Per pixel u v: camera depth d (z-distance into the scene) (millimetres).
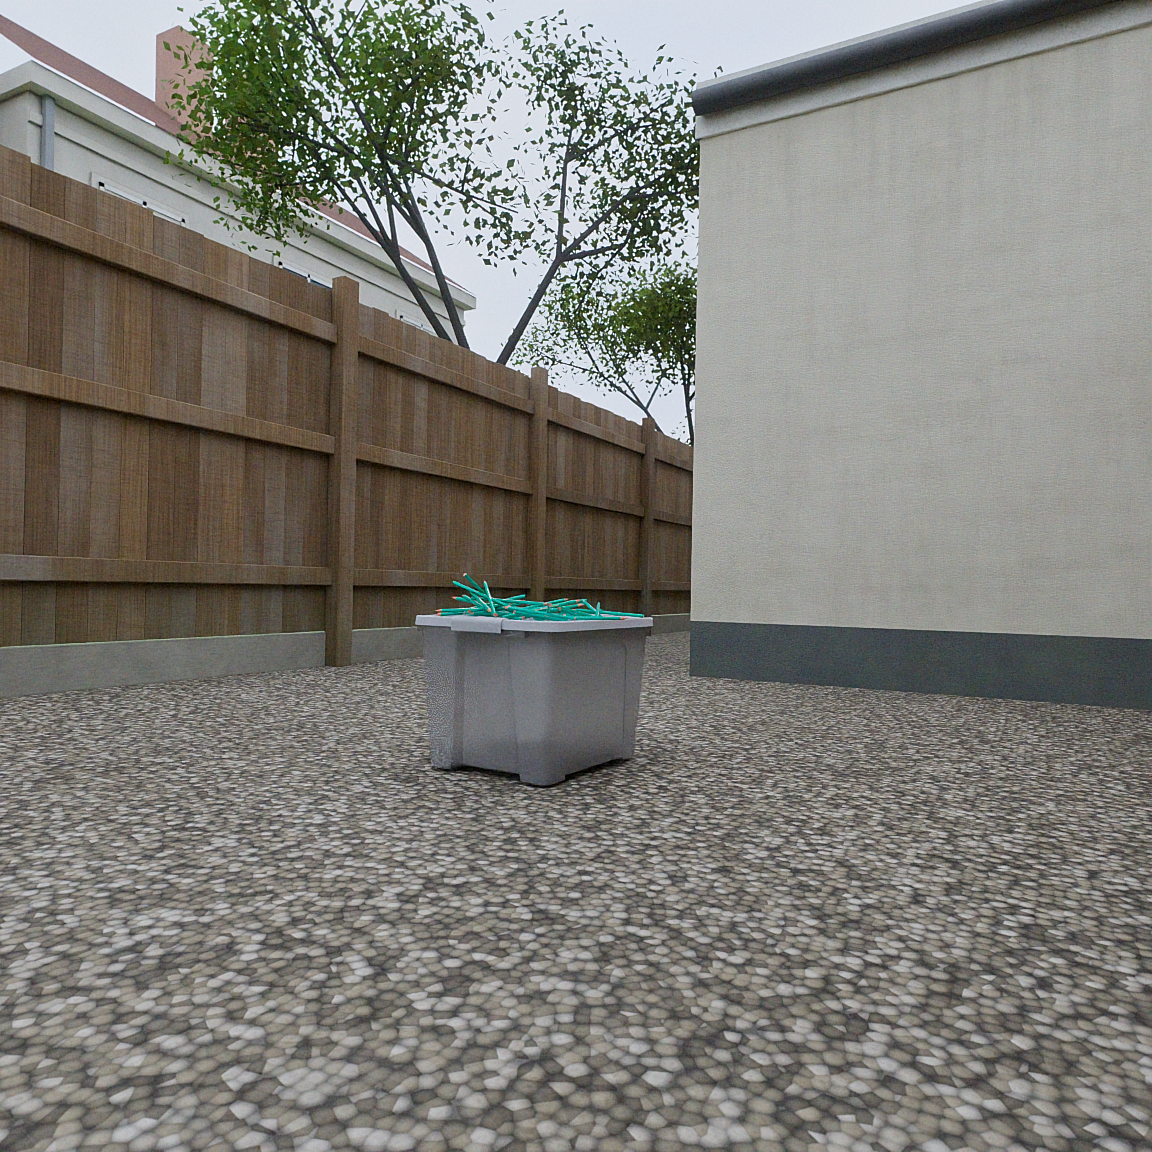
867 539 3616
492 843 1338
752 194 3887
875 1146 630
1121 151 3211
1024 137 3365
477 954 937
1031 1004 854
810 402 3742
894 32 3498
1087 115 3265
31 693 2922
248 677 3561
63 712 2557
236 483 3652
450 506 4976
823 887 1172
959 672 3437
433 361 4817
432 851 1293
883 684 3575
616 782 1773
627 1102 675
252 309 3664
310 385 4016
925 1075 724
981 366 3420
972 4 3447
